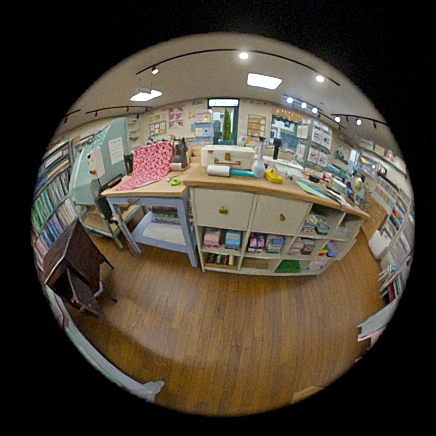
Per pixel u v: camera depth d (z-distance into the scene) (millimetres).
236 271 1059
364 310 479
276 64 452
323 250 807
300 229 665
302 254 870
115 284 867
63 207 996
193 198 629
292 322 730
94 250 714
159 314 769
